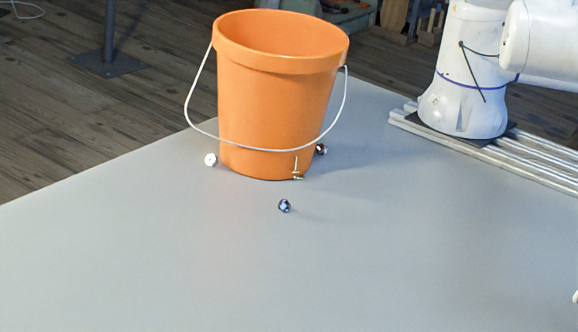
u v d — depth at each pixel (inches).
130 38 193.15
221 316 61.73
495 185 82.41
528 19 53.12
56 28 192.93
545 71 53.97
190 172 77.76
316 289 65.66
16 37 186.27
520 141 89.60
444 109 86.50
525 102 189.49
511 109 185.48
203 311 61.96
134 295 62.53
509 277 69.99
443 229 74.83
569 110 188.70
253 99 74.36
